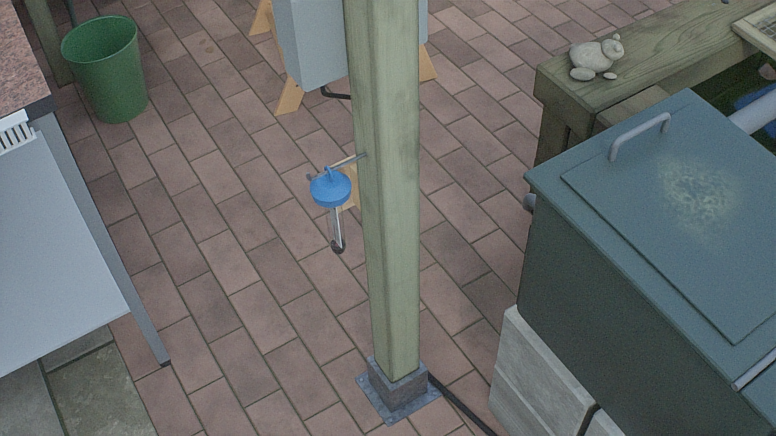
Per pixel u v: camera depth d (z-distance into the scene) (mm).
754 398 879
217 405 1731
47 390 1766
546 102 1740
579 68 1651
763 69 1859
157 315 1900
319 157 2246
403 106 1062
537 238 1207
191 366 1800
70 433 1686
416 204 1236
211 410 1723
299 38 981
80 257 1740
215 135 2327
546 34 2605
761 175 1111
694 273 998
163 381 1775
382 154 1105
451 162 2212
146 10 2810
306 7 951
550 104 1729
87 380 1779
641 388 1115
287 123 2348
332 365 1793
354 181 1252
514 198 2113
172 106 2427
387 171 1138
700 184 1103
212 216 2111
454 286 1927
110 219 2119
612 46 1633
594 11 2694
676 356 999
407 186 1190
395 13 937
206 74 2528
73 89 2518
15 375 1790
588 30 2619
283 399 1737
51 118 1192
